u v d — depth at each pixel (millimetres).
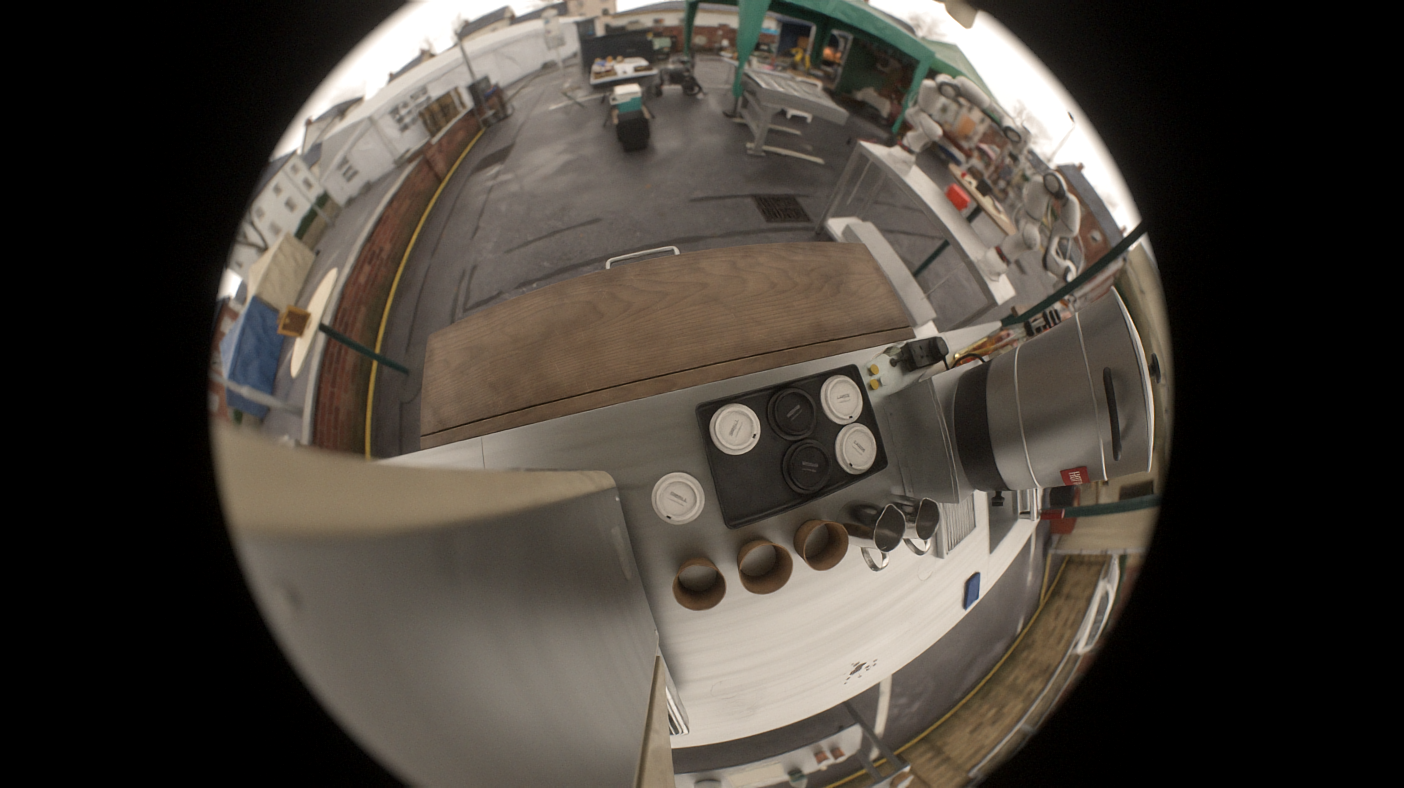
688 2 1318
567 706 76
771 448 456
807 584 396
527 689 63
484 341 504
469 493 99
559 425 461
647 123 1978
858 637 357
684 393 482
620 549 293
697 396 481
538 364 491
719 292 538
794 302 538
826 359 506
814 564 375
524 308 525
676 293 536
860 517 367
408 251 1740
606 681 127
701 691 330
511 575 101
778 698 320
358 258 1079
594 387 481
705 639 368
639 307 525
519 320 517
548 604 119
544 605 115
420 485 71
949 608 351
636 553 410
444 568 62
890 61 1798
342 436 979
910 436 438
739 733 287
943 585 373
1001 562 366
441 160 1936
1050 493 1189
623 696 133
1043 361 160
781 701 316
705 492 440
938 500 363
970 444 298
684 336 510
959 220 832
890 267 1429
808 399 463
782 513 412
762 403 476
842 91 3138
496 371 486
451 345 501
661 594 391
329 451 790
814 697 314
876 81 2562
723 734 287
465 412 461
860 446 447
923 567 392
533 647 86
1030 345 195
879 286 566
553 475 212
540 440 453
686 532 422
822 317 531
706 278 547
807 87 1621
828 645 356
